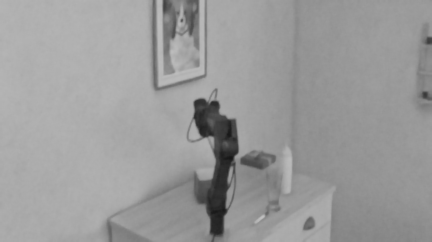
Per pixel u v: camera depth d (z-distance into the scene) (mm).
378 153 3216
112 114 2403
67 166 2257
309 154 3530
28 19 2030
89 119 2310
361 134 3268
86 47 2247
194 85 2792
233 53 3002
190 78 2727
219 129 2080
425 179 3056
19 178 2094
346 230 3441
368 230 3340
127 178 2525
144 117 2554
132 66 2453
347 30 3219
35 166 2140
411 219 3148
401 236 3205
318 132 3460
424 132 3017
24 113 2071
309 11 3364
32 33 2050
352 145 3318
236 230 2343
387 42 3072
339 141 3372
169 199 2627
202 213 2491
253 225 2382
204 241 2256
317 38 3357
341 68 3284
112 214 2485
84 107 2282
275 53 3318
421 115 3013
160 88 2572
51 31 2111
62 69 2173
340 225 3464
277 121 3441
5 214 2069
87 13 2228
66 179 2262
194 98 2806
